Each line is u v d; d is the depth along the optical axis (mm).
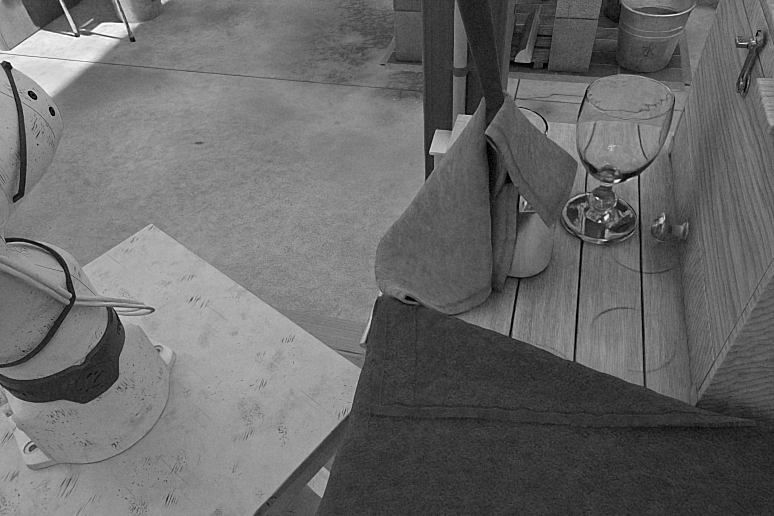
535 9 2497
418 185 1928
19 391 584
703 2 2680
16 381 576
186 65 2594
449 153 561
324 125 2205
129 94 2449
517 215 558
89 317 585
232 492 630
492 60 480
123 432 663
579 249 649
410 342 564
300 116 2258
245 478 639
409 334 569
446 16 838
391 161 2026
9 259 469
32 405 608
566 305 597
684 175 656
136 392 665
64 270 551
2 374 580
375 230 1792
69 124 2315
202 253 1770
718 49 599
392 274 631
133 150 2167
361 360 1457
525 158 524
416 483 477
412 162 2015
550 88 2280
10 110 490
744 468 469
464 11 444
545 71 2346
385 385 533
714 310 487
